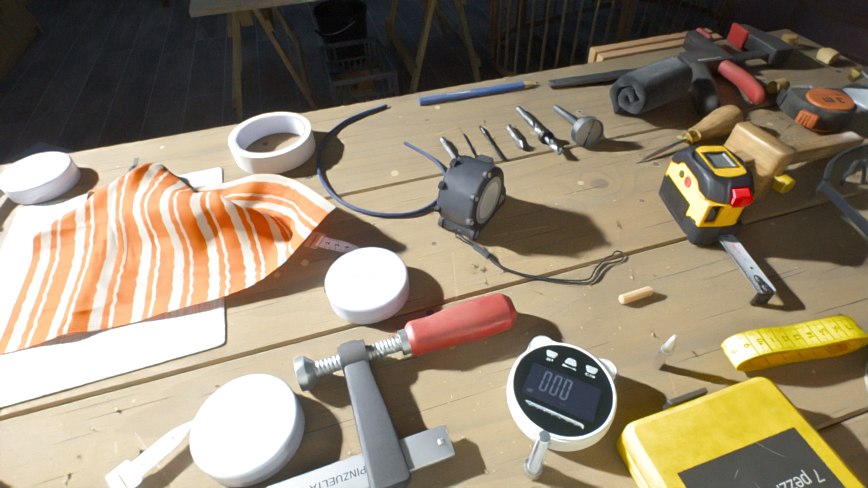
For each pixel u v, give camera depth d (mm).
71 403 338
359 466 291
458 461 304
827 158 515
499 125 576
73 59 2579
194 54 2587
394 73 2030
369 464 287
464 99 622
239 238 436
